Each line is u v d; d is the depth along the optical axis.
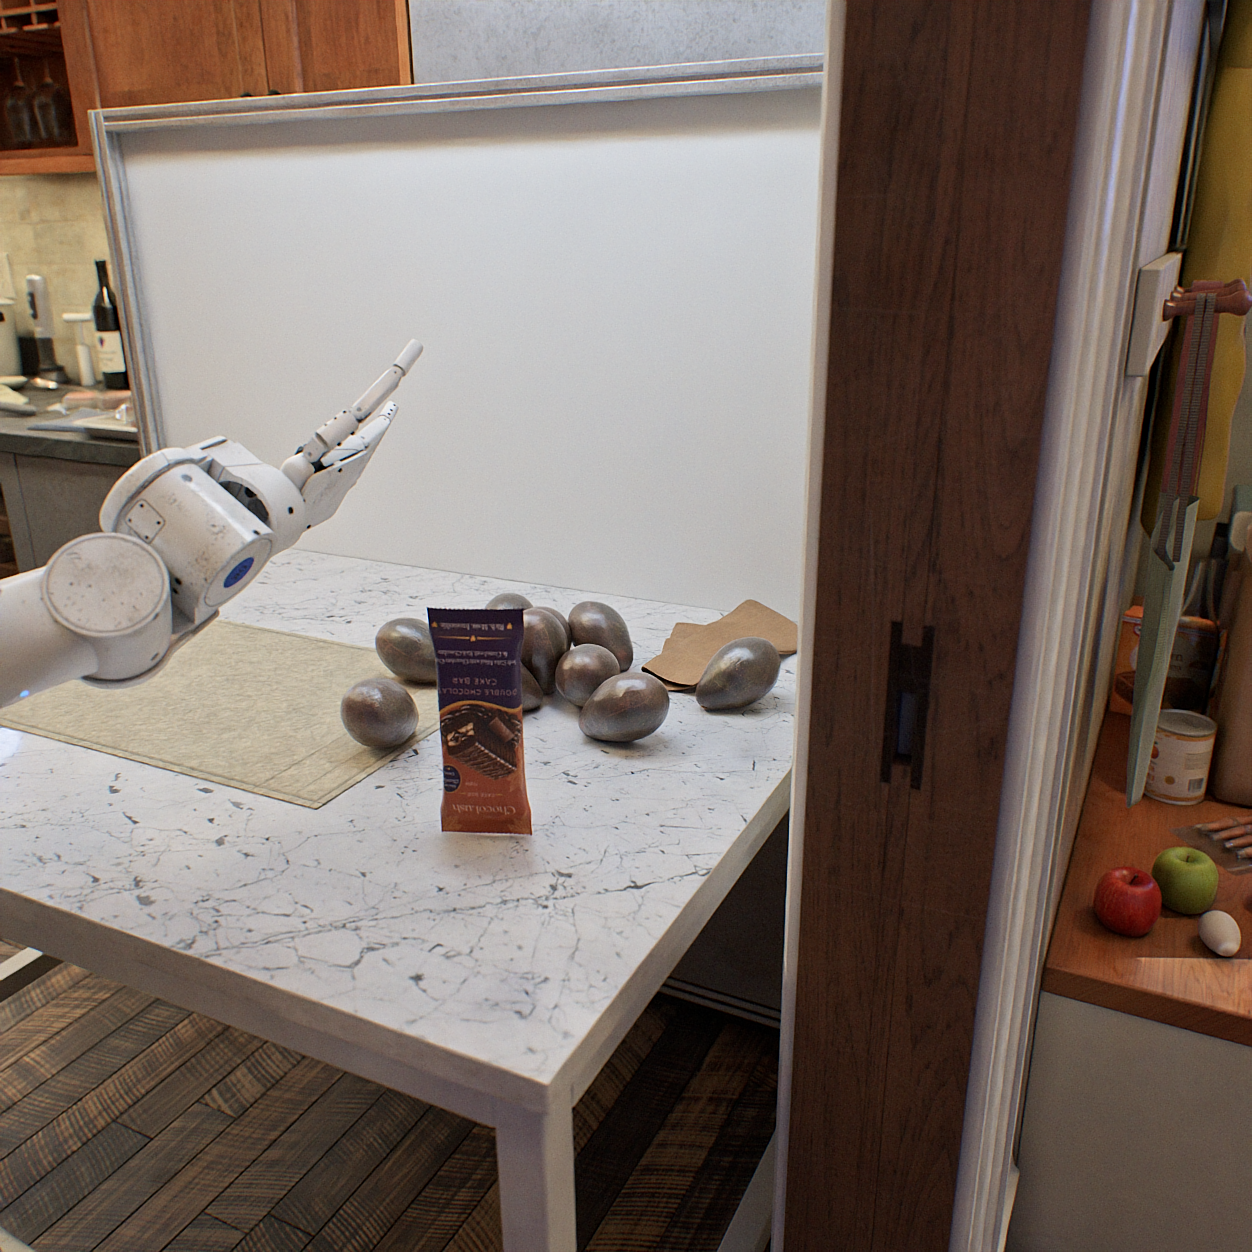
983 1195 0.904
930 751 0.763
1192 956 1.306
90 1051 1.841
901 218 0.667
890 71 0.646
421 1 1.503
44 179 2.759
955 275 0.663
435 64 1.522
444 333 1.528
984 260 0.654
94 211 2.716
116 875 0.876
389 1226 1.511
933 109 0.642
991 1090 0.863
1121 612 2.028
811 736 0.801
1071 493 0.710
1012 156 0.631
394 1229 1.506
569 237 1.403
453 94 1.388
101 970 0.853
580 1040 0.692
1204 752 1.621
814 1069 0.890
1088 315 0.670
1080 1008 1.297
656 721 1.058
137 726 1.136
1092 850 1.529
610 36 1.402
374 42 1.881
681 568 1.475
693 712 1.160
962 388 0.681
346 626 1.424
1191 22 1.261
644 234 1.358
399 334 1.561
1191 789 1.637
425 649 1.205
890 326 0.689
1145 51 0.656
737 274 1.322
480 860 0.891
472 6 1.473
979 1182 0.893
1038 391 0.662
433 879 0.866
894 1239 0.906
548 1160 0.698
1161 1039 1.264
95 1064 1.812
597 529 1.514
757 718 1.144
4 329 2.825
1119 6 0.593
